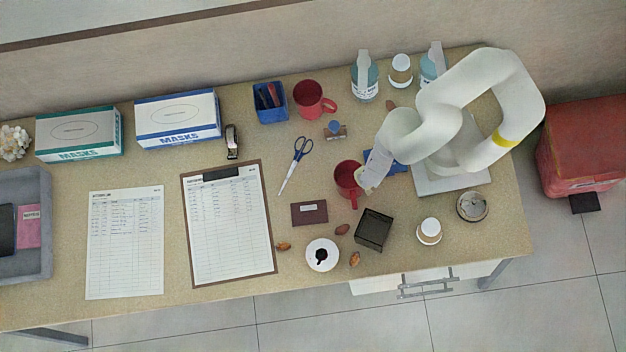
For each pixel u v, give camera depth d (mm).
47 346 2632
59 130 1980
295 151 1974
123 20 1681
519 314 2502
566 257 2546
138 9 1645
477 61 1428
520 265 2553
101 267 1930
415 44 1986
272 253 1895
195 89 2073
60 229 1977
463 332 2503
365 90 1767
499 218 1867
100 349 2609
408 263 1854
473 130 1640
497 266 2121
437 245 1861
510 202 1876
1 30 1654
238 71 2001
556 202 2608
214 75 2005
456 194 1897
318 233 1902
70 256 1950
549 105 2344
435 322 2522
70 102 2047
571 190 2499
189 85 2043
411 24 1877
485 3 1824
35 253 1959
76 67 1861
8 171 1974
